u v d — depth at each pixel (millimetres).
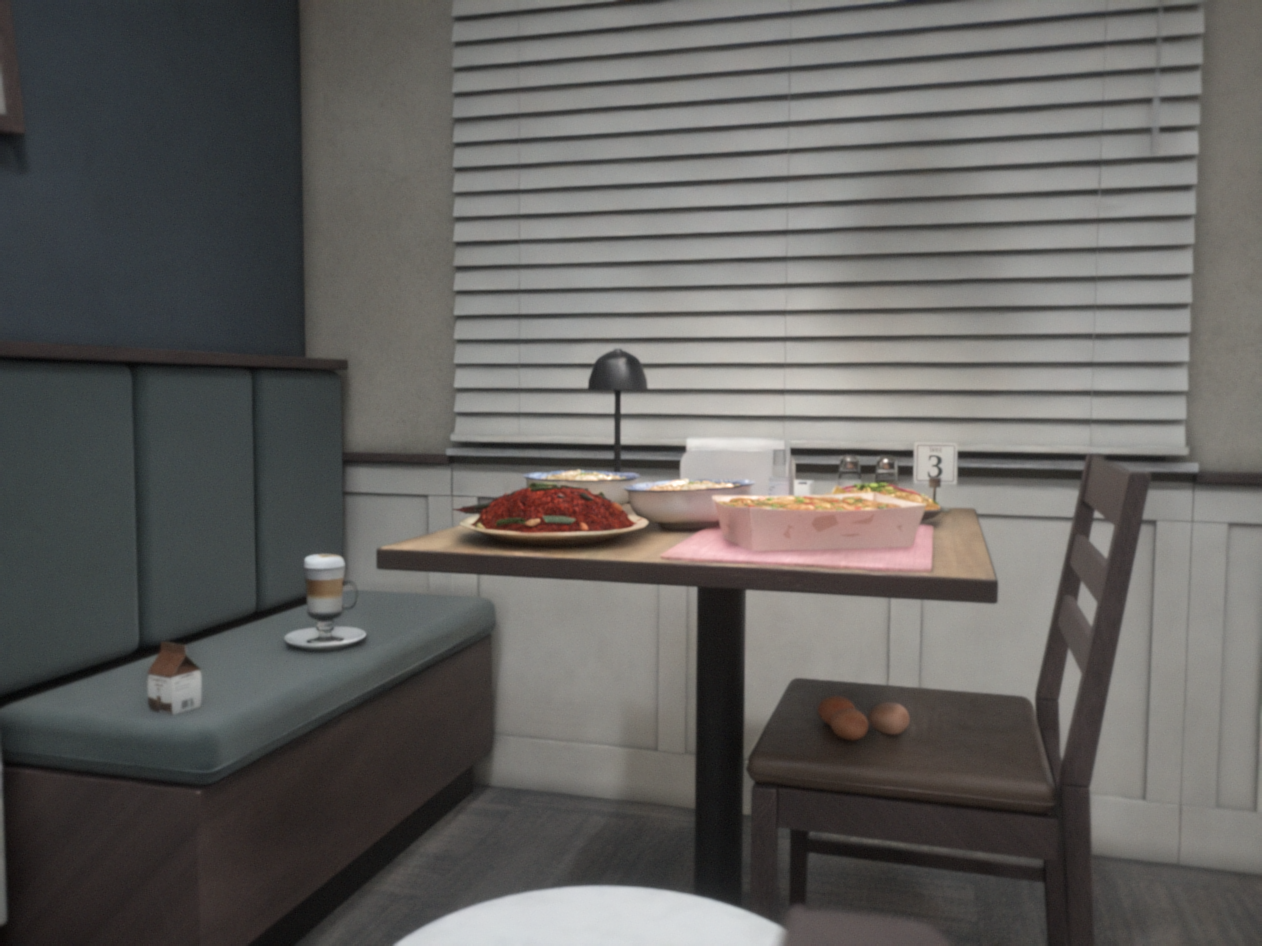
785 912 1994
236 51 2407
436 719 2288
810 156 2281
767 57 2287
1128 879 2140
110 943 1609
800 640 2397
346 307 2657
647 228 2380
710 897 1664
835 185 2269
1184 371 2112
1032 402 2190
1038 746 1495
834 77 2254
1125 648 2213
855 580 1231
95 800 1599
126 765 1581
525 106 2439
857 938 187
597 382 1939
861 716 1495
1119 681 2221
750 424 2353
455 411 2534
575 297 2444
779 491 1654
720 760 1645
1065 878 1351
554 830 2358
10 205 1836
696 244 2359
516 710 2599
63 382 1783
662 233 2368
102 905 1609
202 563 2131
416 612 2361
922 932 190
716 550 1363
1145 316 2123
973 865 1771
